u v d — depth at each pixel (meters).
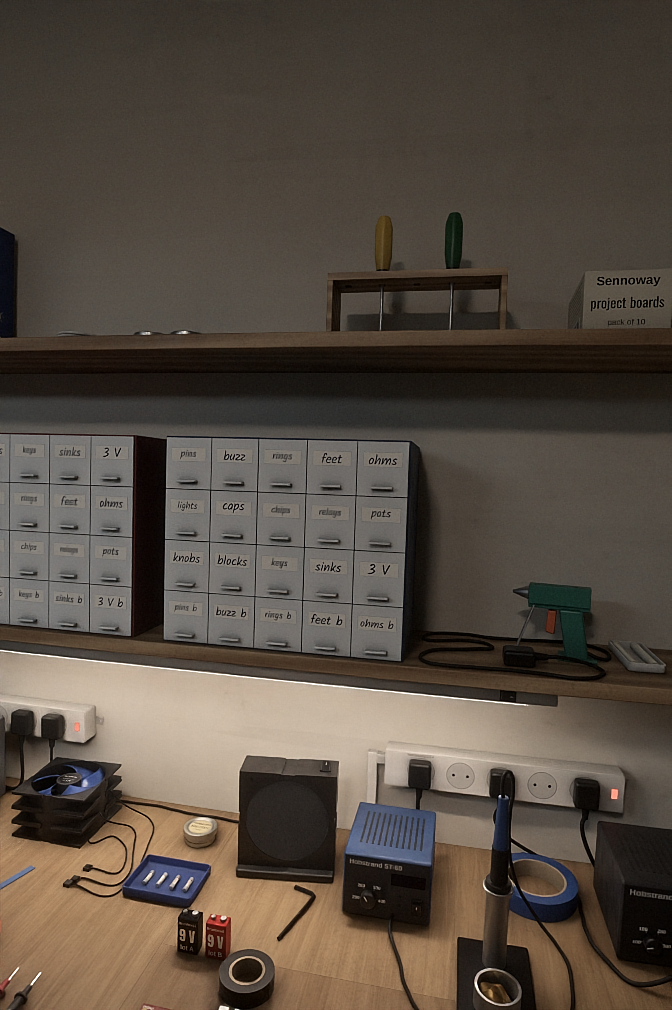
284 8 0.946
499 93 0.889
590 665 0.770
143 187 1.006
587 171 0.871
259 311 0.977
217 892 0.824
